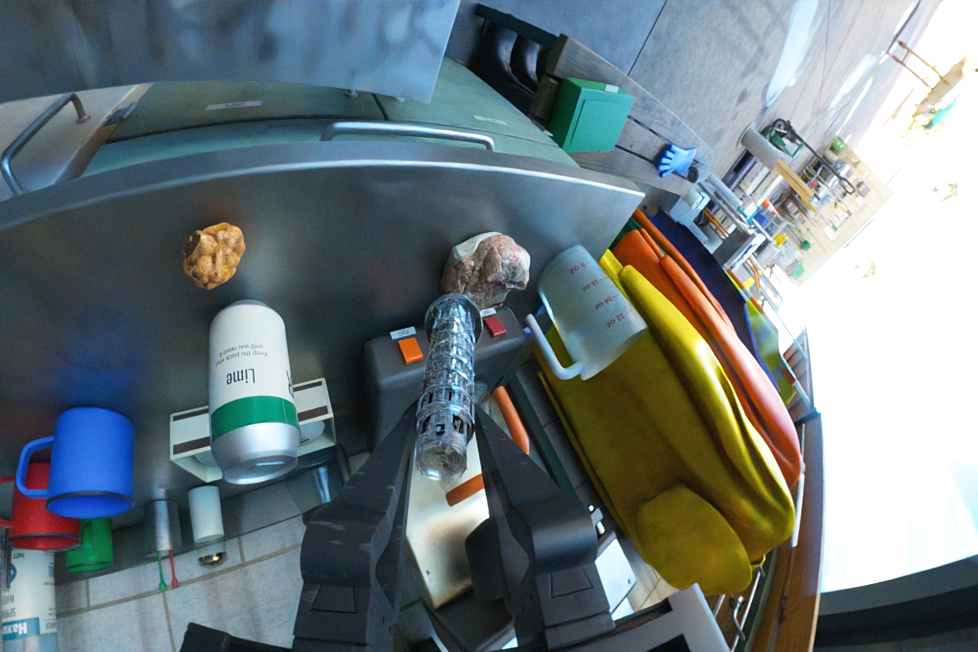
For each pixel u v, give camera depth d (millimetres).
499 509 106
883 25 1440
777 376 928
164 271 140
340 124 204
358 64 212
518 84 777
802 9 1056
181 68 133
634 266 777
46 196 70
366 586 59
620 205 377
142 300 140
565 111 593
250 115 240
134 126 174
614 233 434
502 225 296
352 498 80
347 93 328
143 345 161
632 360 615
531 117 633
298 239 190
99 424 154
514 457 102
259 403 159
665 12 934
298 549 498
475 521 434
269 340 189
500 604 276
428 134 249
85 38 73
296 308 237
